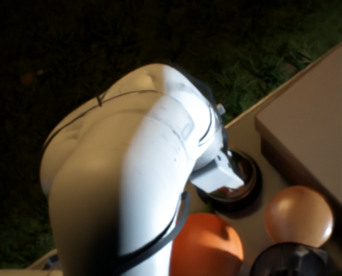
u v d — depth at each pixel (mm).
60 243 472
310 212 862
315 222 858
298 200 870
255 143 1030
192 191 1014
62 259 474
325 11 1897
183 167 545
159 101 592
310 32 1878
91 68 1905
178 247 883
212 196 984
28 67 1926
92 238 458
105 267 459
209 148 731
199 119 688
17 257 1738
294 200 871
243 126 1042
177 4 1949
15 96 1899
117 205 456
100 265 460
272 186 1005
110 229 456
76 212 460
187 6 1944
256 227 986
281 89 1056
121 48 1917
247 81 1845
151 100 590
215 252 876
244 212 996
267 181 1008
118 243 457
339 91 920
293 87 929
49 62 1925
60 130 612
